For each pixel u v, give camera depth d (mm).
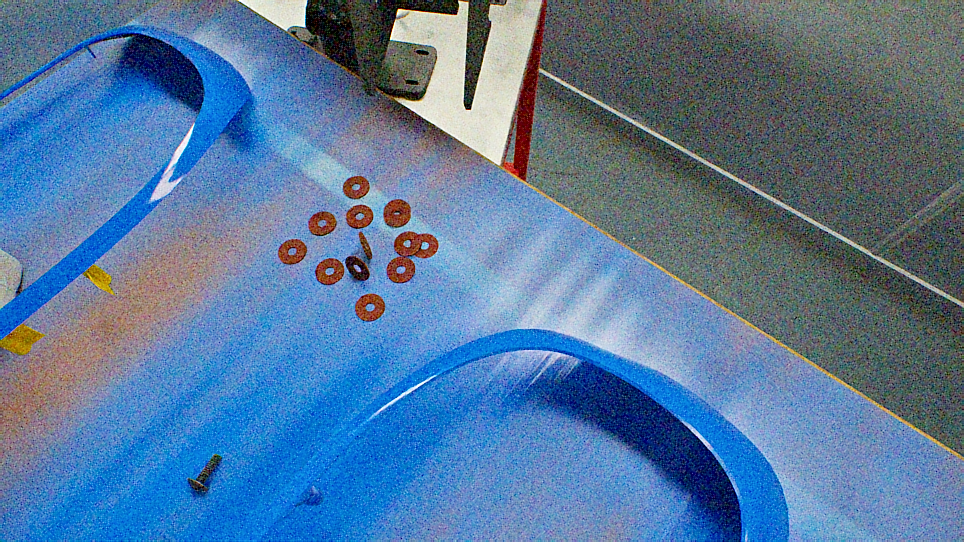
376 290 401
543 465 347
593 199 1337
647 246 1280
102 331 389
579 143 1411
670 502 337
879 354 1163
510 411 362
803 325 1192
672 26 1124
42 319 393
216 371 375
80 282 405
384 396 309
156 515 336
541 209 430
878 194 1102
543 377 372
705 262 1261
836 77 990
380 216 428
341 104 478
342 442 293
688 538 328
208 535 331
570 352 323
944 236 1078
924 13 840
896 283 1217
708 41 1097
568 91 1437
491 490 341
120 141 462
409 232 420
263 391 369
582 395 366
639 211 1321
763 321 1197
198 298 399
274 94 483
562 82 1436
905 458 347
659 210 1322
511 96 643
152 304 397
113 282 405
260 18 525
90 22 1620
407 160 451
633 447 351
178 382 372
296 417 361
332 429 358
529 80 899
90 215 431
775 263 1258
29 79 451
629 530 331
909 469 344
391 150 456
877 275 1234
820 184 1170
